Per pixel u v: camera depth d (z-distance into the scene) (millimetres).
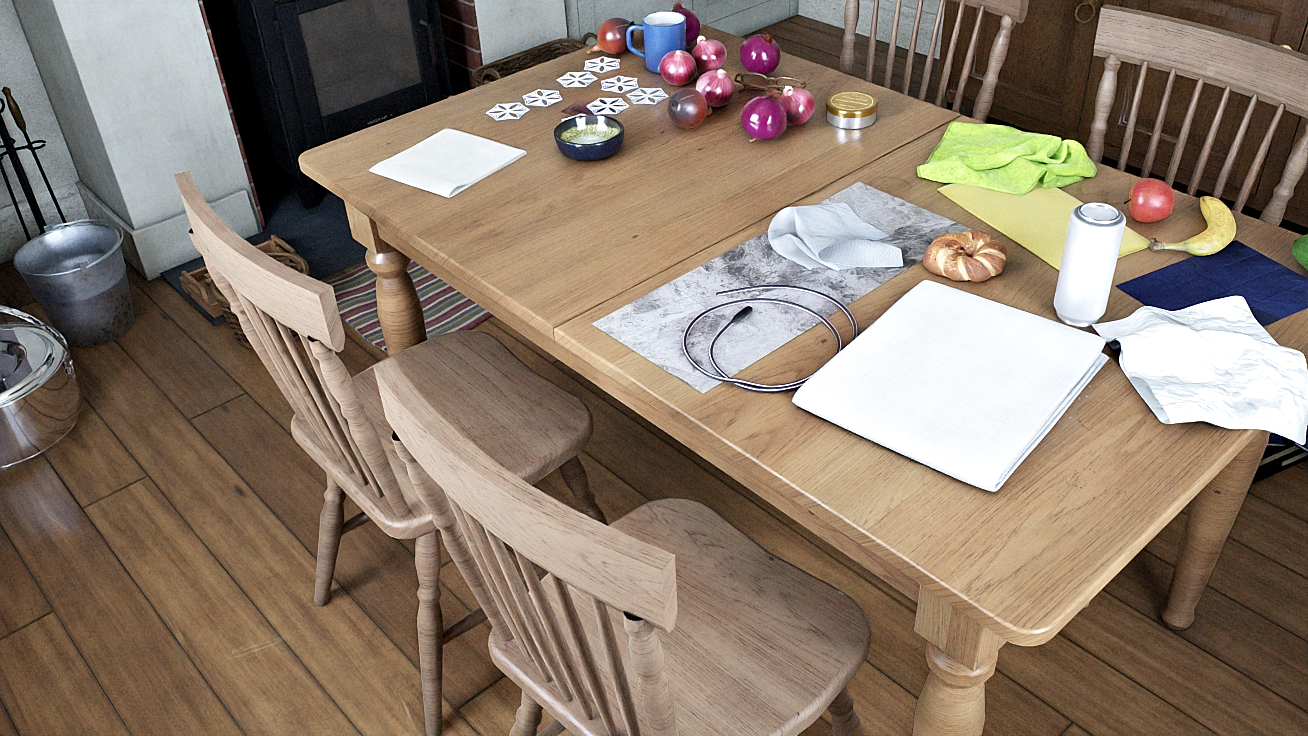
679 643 1491
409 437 1220
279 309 1448
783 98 1980
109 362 2829
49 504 2420
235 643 2099
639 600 1033
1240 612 2058
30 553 2305
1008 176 1815
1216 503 1829
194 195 1584
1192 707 1902
